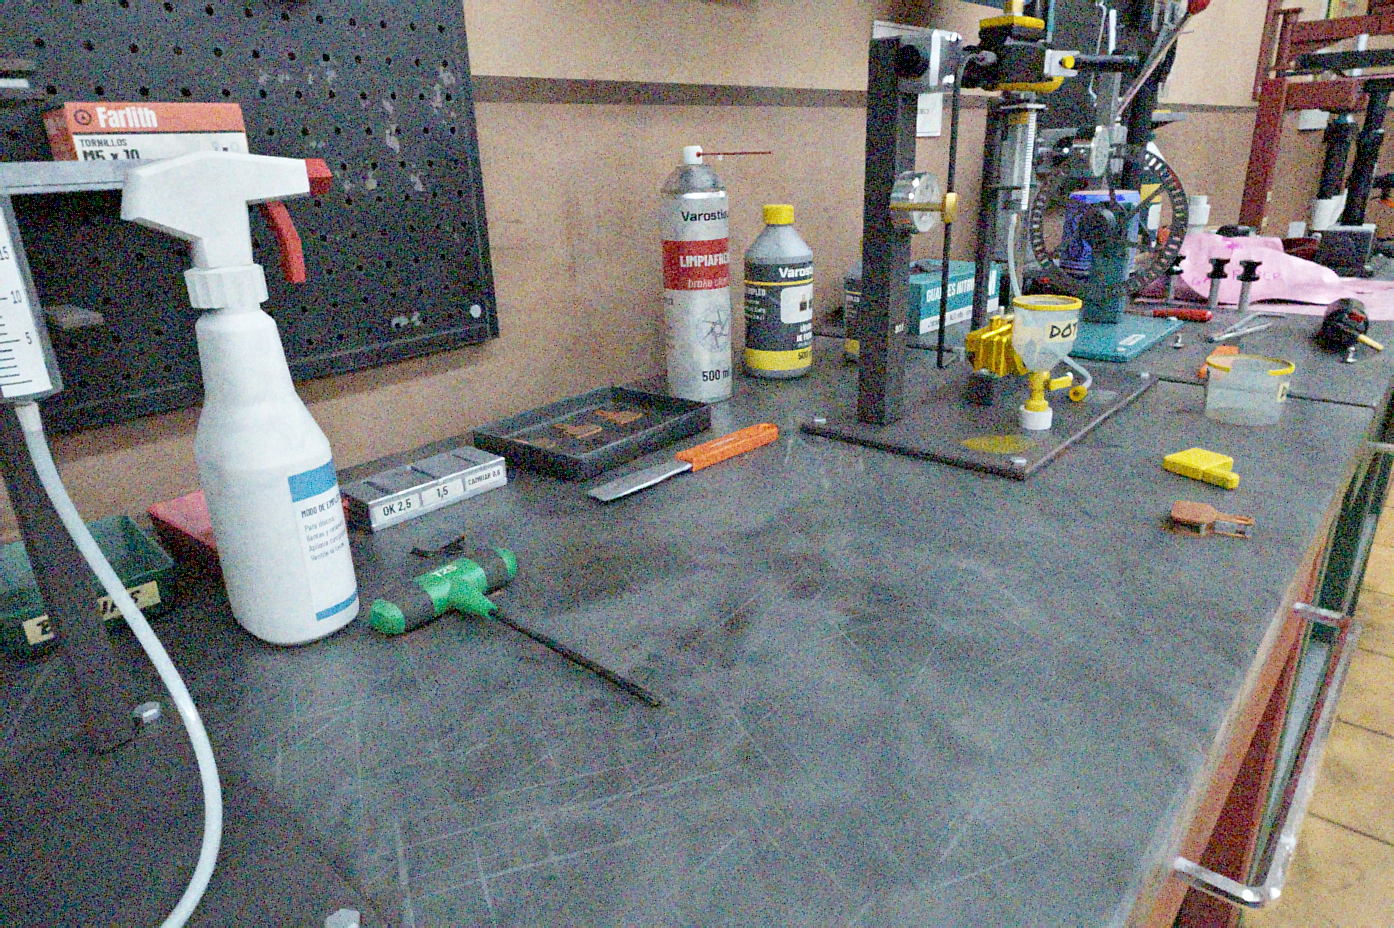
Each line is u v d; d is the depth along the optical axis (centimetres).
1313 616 63.5
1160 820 31.8
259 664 43.8
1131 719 37.3
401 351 72.2
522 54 77.4
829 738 36.8
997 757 35.3
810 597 48.3
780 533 56.3
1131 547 52.7
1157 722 37.1
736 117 100.2
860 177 122.1
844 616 46.2
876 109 66.7
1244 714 52.0
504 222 79.5
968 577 49.8
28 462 32.2
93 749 36.1
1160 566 50.3
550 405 79.2
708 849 31.2
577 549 55.1
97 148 48.5
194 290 41.0
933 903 28.7
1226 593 47.1
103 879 29.8
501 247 79.8
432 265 72.7
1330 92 194.9
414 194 70.2
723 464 68.9
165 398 59.5
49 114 49.8
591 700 39.9
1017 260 101.3
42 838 31.8
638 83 88.2
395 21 66.2
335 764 36.3
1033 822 31.9
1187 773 34.1
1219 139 267.1
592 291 89.1
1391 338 101.2
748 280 90.9
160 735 37.3
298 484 42.6
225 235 40.7
